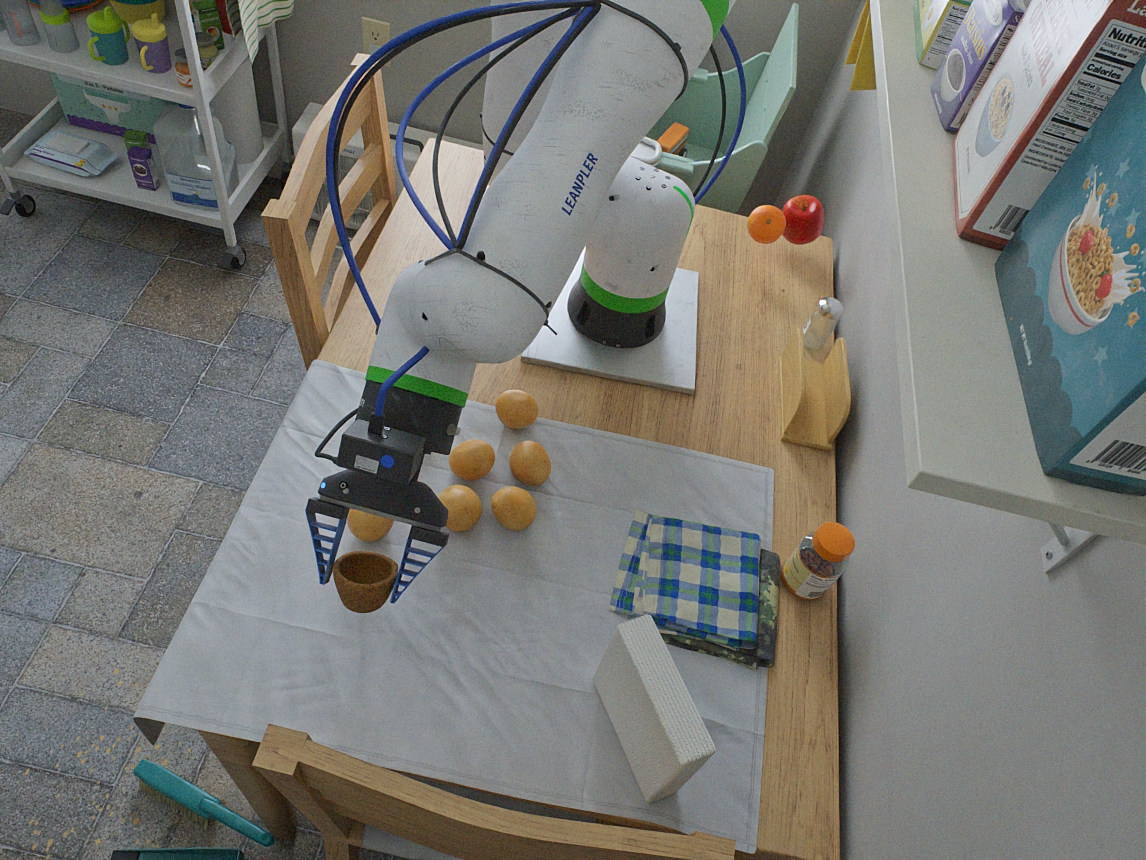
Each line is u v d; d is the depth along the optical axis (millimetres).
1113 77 521
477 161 1526
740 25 1962
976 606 798
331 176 789
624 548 1098
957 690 795
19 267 2168
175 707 894
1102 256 488
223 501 1875
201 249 2309
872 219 1407
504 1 946
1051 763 639
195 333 2137
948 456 500
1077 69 523
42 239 2237
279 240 1102
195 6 1924
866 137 1563
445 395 833
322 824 1014
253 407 2034
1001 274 602
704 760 825
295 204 1090
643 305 1241
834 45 1960
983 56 669
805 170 2023
